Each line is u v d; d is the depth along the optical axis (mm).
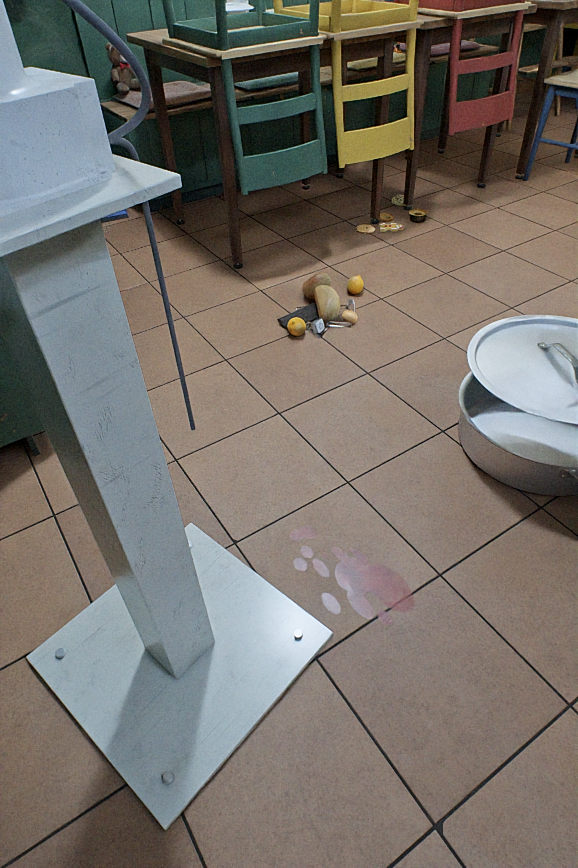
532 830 877
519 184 2883
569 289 2089
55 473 1490
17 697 1060
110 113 2599
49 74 495
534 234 2446
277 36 1786
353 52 2065
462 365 1770
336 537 1302
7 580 1251
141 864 865
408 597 1181
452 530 1304
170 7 1877
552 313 1972
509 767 942
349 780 938
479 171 2832
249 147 2847
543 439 1503
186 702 1028
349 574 1228
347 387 1711
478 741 974
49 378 580
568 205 2662
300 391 1705
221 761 954
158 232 2618
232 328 1982
